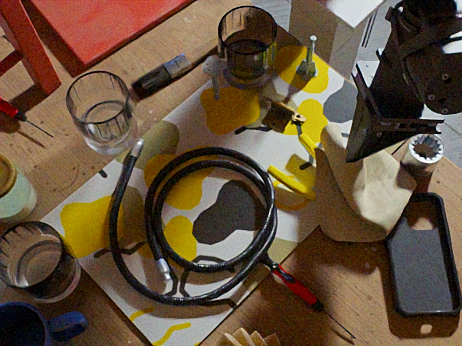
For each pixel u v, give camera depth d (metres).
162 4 0.925
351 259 0.781
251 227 0.796
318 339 0.743
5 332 0.725
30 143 0.851
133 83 0.878
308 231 0.793
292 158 0.834
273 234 0.772
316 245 0.789
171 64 0.885
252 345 0.643
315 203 0.808
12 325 0.727
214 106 0.867
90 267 0.777
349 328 0.748
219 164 0.821
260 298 0.763
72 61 0.904
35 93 0.883
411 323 0.749
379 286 0.767
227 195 0.814
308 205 0.807
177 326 0.747
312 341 0.742
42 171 0.834
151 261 0.779
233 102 0.870
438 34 0.545
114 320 0.754
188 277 0.771
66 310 0.760
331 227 0.780
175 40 0.917
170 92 0.881
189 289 0.765
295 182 0.800
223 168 0.829
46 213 0.810
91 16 0.918
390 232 0.788
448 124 1.874
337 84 0.879
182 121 0.859
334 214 0.784
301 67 0.880
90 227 0.798
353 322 0.750
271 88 0.878
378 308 0.757
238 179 0.823
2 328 0.714
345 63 1.206
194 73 0.894
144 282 0.769
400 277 0.766
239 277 0.748
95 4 0.926
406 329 0.747
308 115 0.860
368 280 0.771
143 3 0.926
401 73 0.645
